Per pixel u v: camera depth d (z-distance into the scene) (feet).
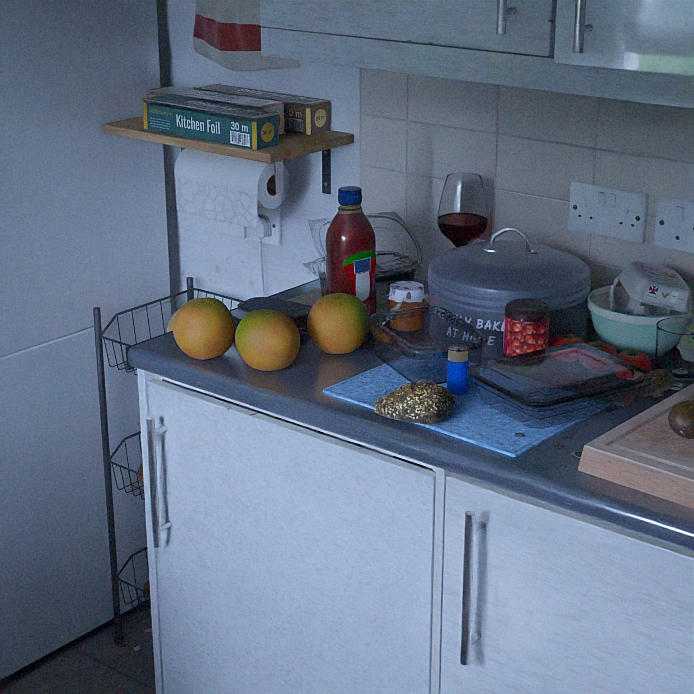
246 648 7.671
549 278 7.309
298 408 6.796
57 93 8.846
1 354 8.956
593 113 7.622
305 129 8.747
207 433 7.387
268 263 9.588
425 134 8.393
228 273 9.873
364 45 7.198
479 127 8.128
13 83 8.563
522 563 6.230
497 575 6.345
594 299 7.494
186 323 7.220
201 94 8.996
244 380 7.067
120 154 9.378
